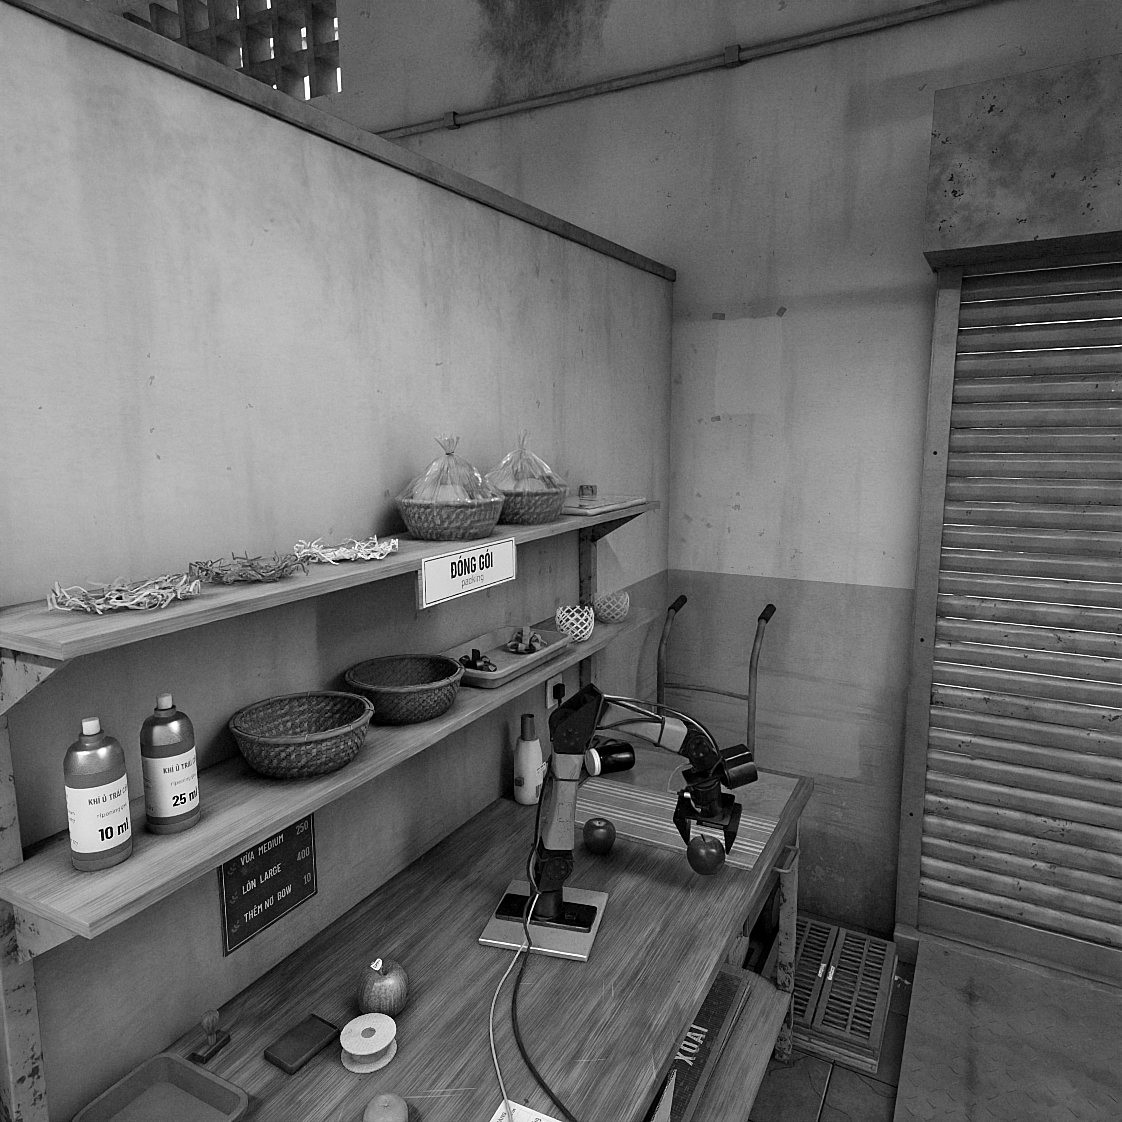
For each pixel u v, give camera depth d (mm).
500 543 1599
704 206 2854
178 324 1224
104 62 1107
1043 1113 2138
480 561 1542
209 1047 1279
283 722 1414
